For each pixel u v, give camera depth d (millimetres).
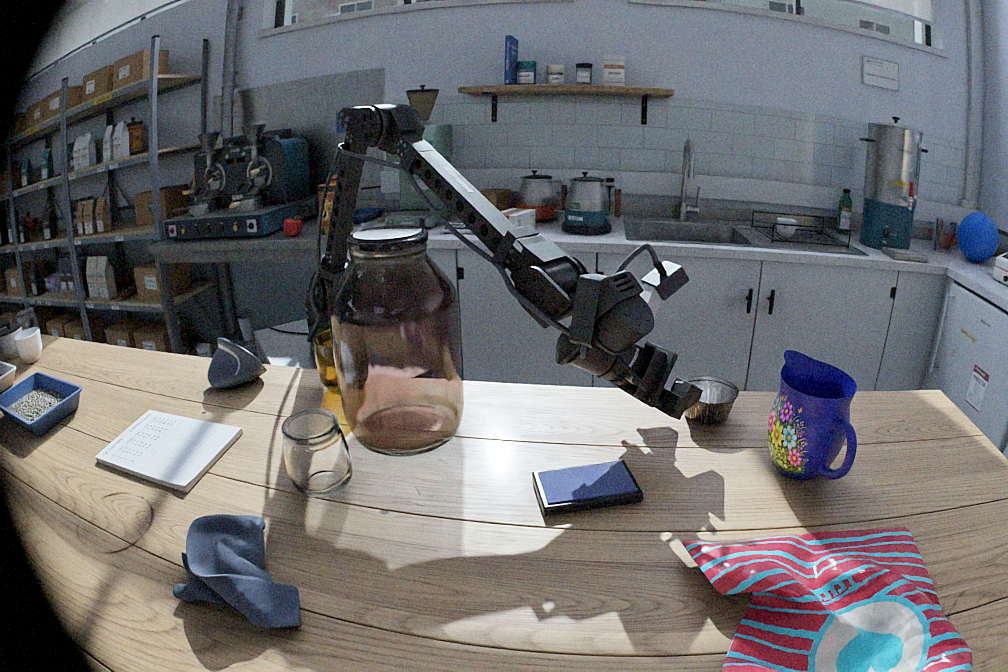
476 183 2372
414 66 2250
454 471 610
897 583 374
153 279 2246
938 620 315
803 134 2263
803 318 1946
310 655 337
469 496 568
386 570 448
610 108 2281
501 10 2153
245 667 305
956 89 2110
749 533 513
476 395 789
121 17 2143
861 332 1953
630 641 388
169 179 2454
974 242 1886
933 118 2179
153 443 562
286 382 789
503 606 422
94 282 2250
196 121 2339
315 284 974
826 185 2334
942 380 1826
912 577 408
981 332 1574
